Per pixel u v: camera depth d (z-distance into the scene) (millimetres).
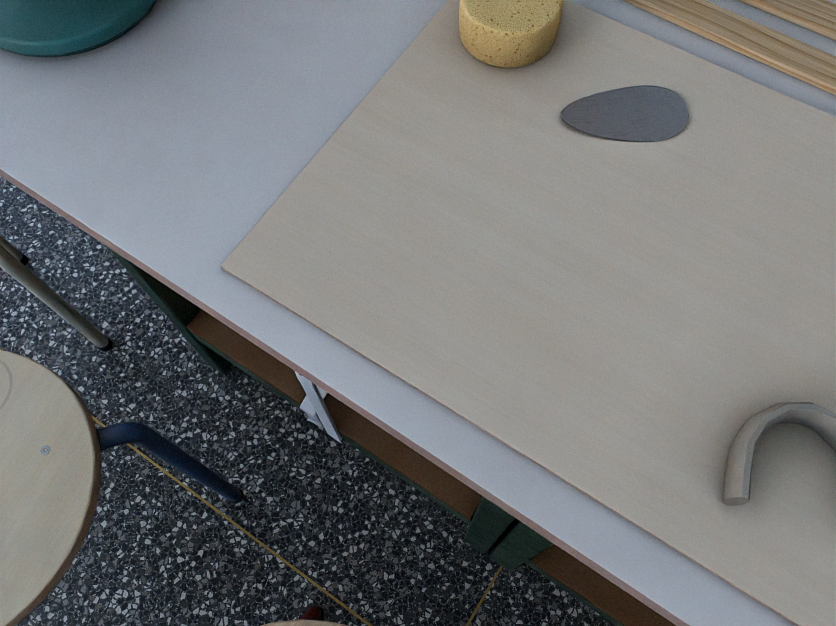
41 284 999
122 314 1245
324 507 1104
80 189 422
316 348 379
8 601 626
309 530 1090
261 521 1097
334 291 388
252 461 1135
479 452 355
